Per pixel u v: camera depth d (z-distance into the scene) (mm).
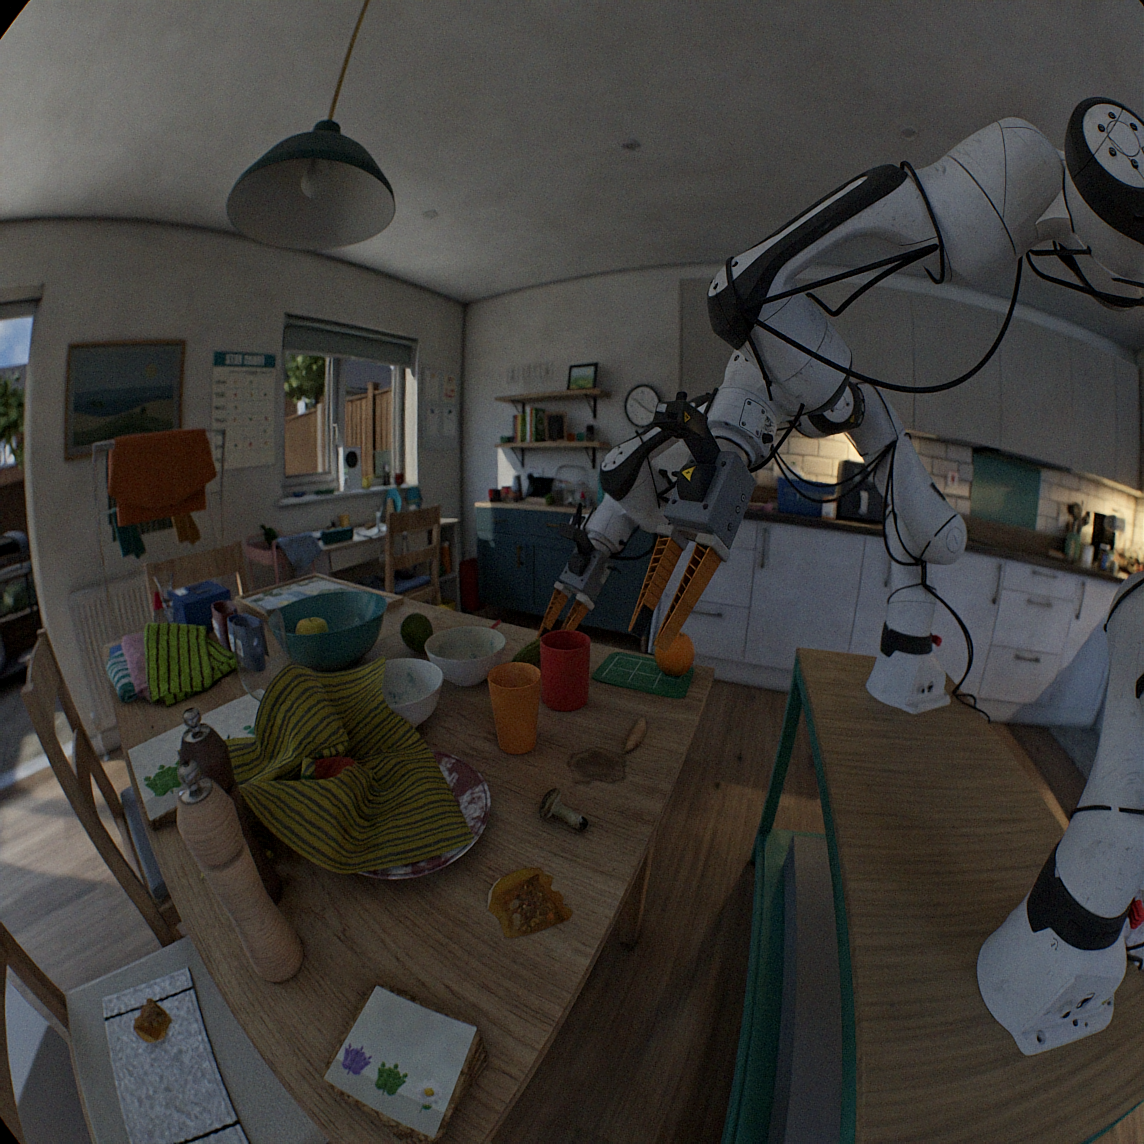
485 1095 171
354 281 2306
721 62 821
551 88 1023
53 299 601
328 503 2478
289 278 1866
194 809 176
